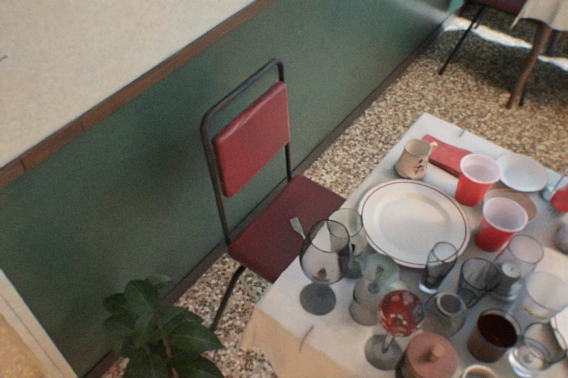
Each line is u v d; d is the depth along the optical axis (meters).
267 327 1.192
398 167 1.412
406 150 1.358
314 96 2.122
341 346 1.115
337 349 1.110
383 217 1.326
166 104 1.375
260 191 2.150
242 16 1.442
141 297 1.352
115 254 1.523
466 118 2.697
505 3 2.556
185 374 1.497
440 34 3.173
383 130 2.625
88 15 1.038
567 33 3.212
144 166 1.429
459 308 1.058
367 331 1.138
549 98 2.815
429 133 1.537
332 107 2.341
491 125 2.668
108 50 1.124
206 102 1.520
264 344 1.265
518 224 1.222
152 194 1.526
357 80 2.429
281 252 1.598
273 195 2.266
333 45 2.031
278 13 1.599
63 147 1.156
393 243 1.276
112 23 1.097
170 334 1.372
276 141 1.581
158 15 1.193
